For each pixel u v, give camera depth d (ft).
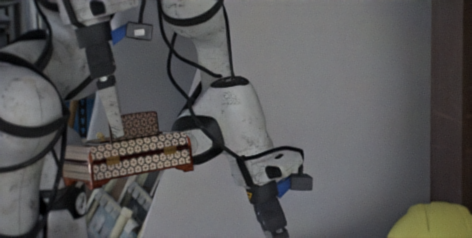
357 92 9.104
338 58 9.070
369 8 9.155
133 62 10.686
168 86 10.711
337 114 9.053
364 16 9.141
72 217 6.984
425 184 9.237
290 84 8.955
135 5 5.983
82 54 6.957
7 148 5.048
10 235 5.250
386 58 9.181
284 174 6.760
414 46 9.250
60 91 6.853
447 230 6.306
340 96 9.064
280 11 8.952
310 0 9.022
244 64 8.858
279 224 6.865
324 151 9.013
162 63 10.677
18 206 5.249
